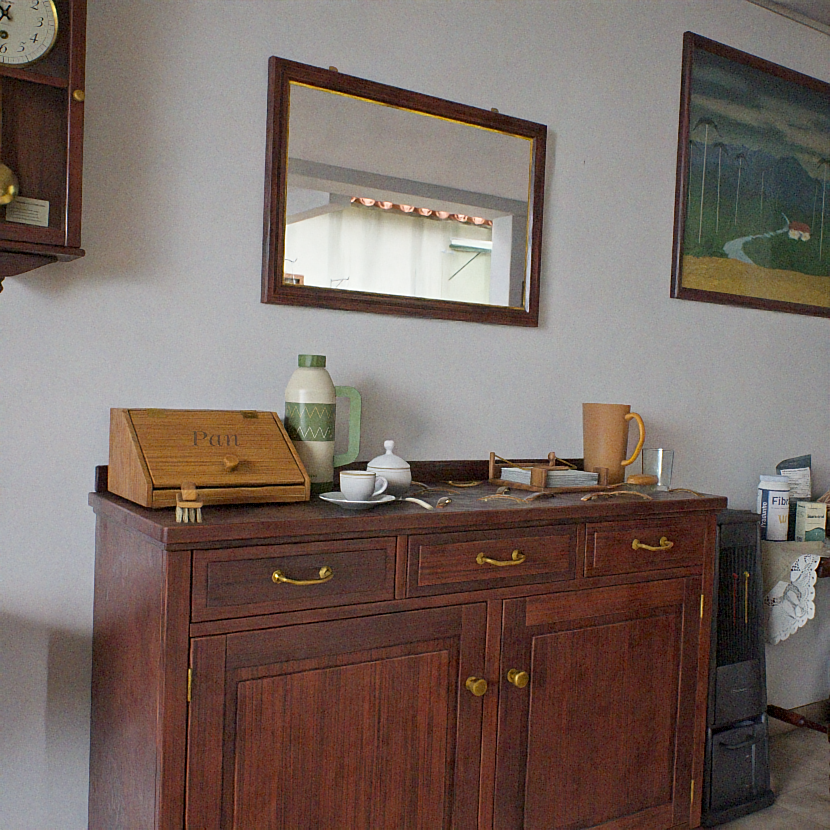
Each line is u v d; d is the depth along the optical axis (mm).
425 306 2091
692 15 2562
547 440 2351
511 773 1774
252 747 1467
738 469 2788
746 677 2378
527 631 1787
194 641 1401
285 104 1873
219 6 1808
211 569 1405
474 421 2217
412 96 2035
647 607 1963
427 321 2125
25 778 1687
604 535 1873
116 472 1636
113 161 1712
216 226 1830
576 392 2398
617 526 1898
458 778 1702
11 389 1636
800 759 2762
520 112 2242
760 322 2807
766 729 2423
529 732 1797
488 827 1750
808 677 3054
